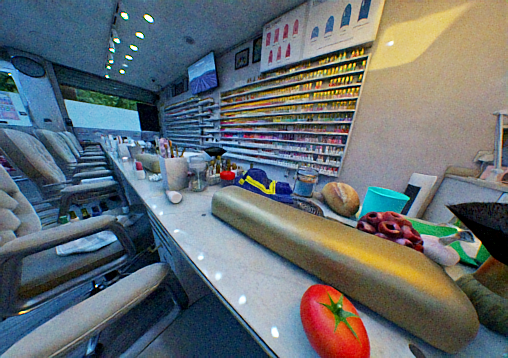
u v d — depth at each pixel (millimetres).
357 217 324
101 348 452
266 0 1099
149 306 618
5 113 1942
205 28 1448
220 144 2313
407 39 832
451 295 98
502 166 703
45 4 1158
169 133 3736
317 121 1279
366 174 1162
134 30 1493
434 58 780
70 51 1892
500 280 108
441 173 870
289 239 180
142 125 3623
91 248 433
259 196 282
